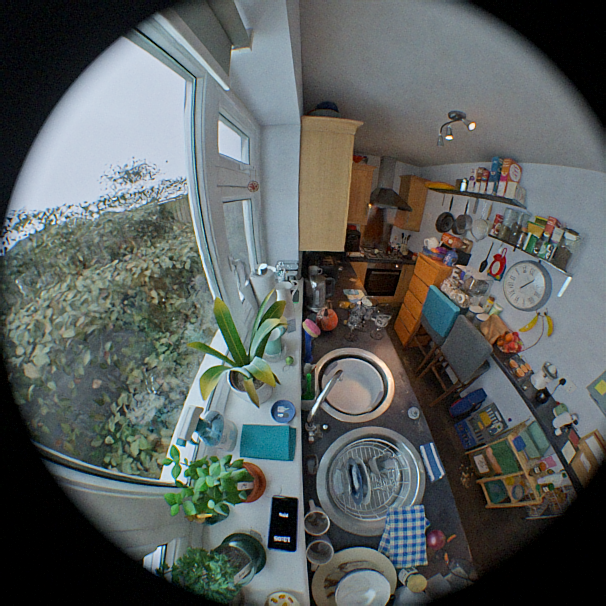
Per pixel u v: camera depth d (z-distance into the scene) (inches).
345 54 11.83
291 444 14.58
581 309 14.45
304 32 7.50
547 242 20.29
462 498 21.52
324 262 61.67
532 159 19.62
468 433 37.83
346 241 93.49
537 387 21.70
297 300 38.54
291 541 5.76
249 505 8.40
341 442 21.20
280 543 5.46
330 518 11.18
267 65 8.52
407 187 80.18
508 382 34.83
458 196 57.86
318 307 49.91
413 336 73.76
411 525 8.67
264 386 17.03
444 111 21.44
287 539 5.89
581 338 13.66
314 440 19.97
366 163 80.07
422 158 62.58
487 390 42.85
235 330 16.66
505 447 21.62
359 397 33.89
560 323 20.40
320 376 35.61
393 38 7.09
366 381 37.34
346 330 43.96
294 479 11.50
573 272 16.68
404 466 19.13
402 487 15.62
